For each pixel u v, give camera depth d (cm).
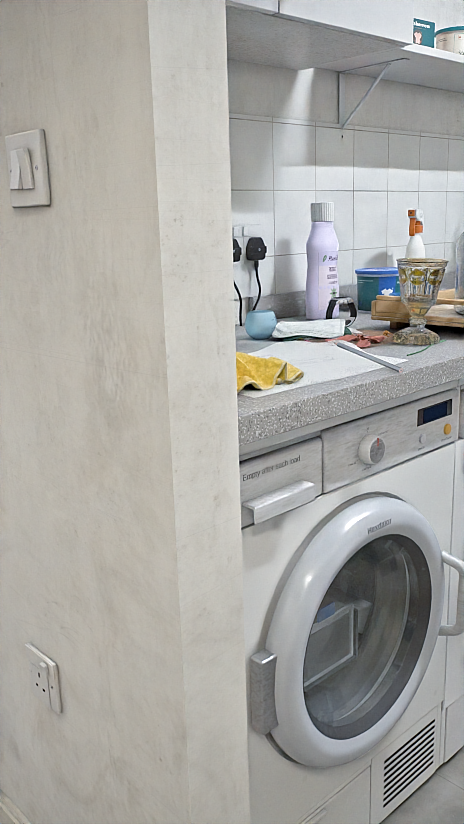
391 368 114.7
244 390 104.2
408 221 212.1
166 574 85.7
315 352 130.7
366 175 196.0
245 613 104.5
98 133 79.1
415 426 126.3
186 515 83.4
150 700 93.9
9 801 138.7
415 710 143.1
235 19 128.3
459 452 138.8
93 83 78.1
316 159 182.0
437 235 223.3
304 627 106.7
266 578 106.5
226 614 90.6
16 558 115.9
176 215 75.9
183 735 89.7
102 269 83.4
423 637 132.9
